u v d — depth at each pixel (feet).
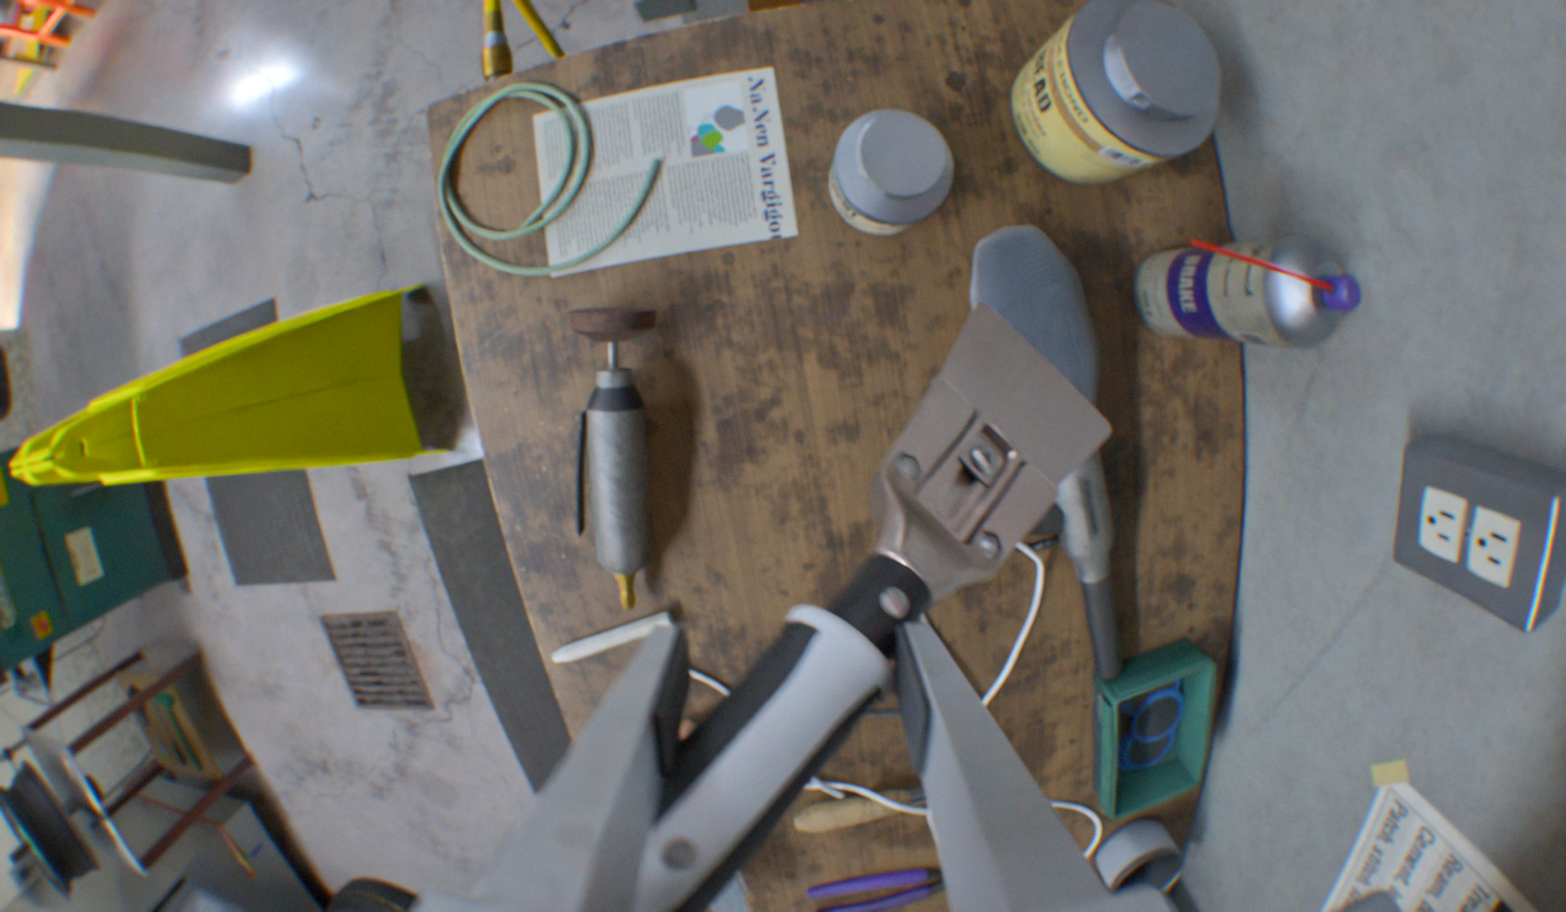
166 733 4.851
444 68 3.816
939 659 0.390
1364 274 0.888
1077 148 1.102
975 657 1.582
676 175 1.333
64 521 3.285
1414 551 0.736
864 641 0.415
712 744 0.379
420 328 4.283
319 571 4.759
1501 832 0.448
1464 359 0.653
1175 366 1.393
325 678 5.069
